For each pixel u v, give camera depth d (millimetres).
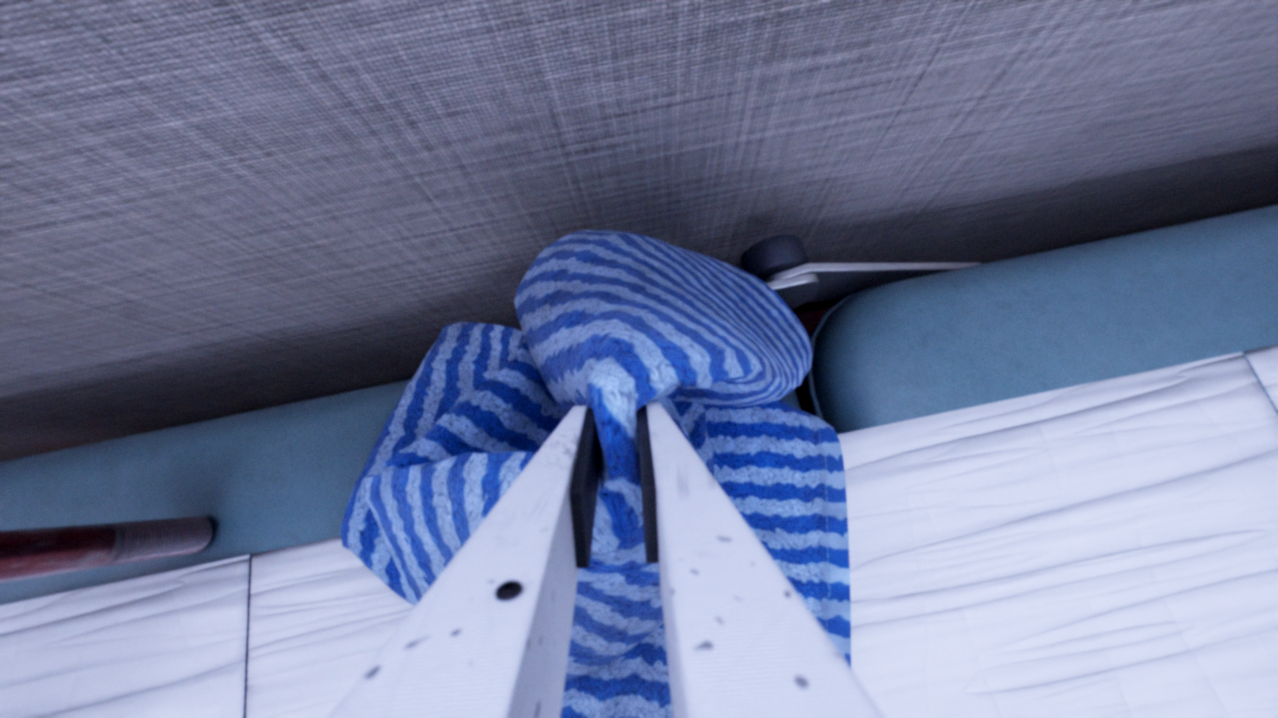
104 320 241
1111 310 225
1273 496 197
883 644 190
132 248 194
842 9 153
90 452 235
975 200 306
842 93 189
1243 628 185
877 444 211
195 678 197
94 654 201
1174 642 185
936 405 217
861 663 188
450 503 118
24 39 116
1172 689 180
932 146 237
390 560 183
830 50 167
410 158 177
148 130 146
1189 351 218
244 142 156
